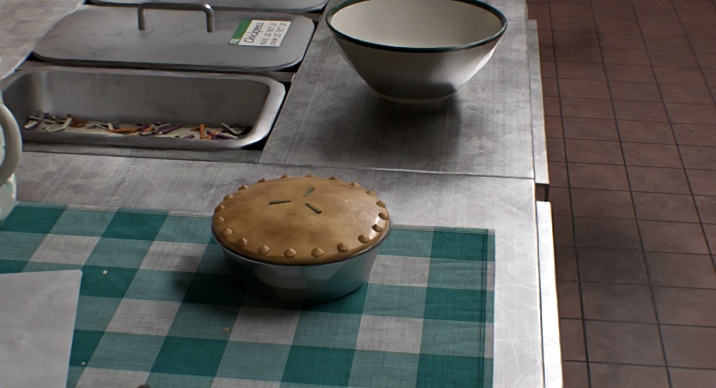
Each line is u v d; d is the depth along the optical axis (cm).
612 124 328.8
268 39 116.2
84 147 95.7
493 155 95.1
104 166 92.5
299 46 115.9
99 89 110.3
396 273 78.1
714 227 275.3
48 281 76.3
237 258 73.5
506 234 83.4
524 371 68.6
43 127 109.2
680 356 227.9
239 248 72.6
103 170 91.9
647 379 221.1
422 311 74.0
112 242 81.4
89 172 91.5
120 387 66.5
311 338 71.2
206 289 76.0
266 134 98.0
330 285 73.7
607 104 341.8
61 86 110.5
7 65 112.3
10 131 75.6
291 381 67.3
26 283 76.1
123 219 84.4
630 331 235.7
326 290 73.9
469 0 109.9
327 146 96.3
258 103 108.9
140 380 67.1
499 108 103.9
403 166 93.1
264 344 70.6
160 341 70.7
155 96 110.0
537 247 81.9
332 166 93.0
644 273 256.1
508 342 71.3
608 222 277.0
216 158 94.0
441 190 89.4
